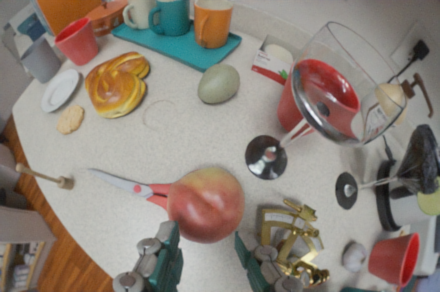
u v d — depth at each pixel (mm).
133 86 231
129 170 214
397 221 144
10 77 1002
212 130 247
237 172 222
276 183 218
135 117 250
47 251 682
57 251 730
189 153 230
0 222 334
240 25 355
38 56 217
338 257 164
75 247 787
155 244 76
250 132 249
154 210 195
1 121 1039
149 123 246
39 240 588
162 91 274
